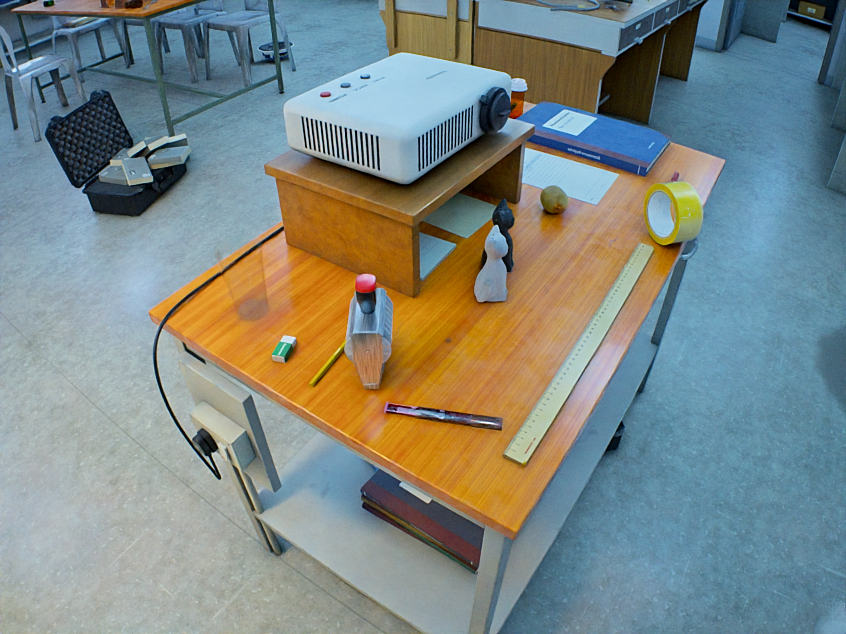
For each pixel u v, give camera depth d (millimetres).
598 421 1389
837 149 3163
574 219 1022
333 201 838
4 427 1594
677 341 1880
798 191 2701
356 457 1318
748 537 1338
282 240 976
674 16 2742
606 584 1274
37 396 1695
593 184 1118
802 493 1421
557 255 940
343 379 741
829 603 1176
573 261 928
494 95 848
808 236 2383
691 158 1224
